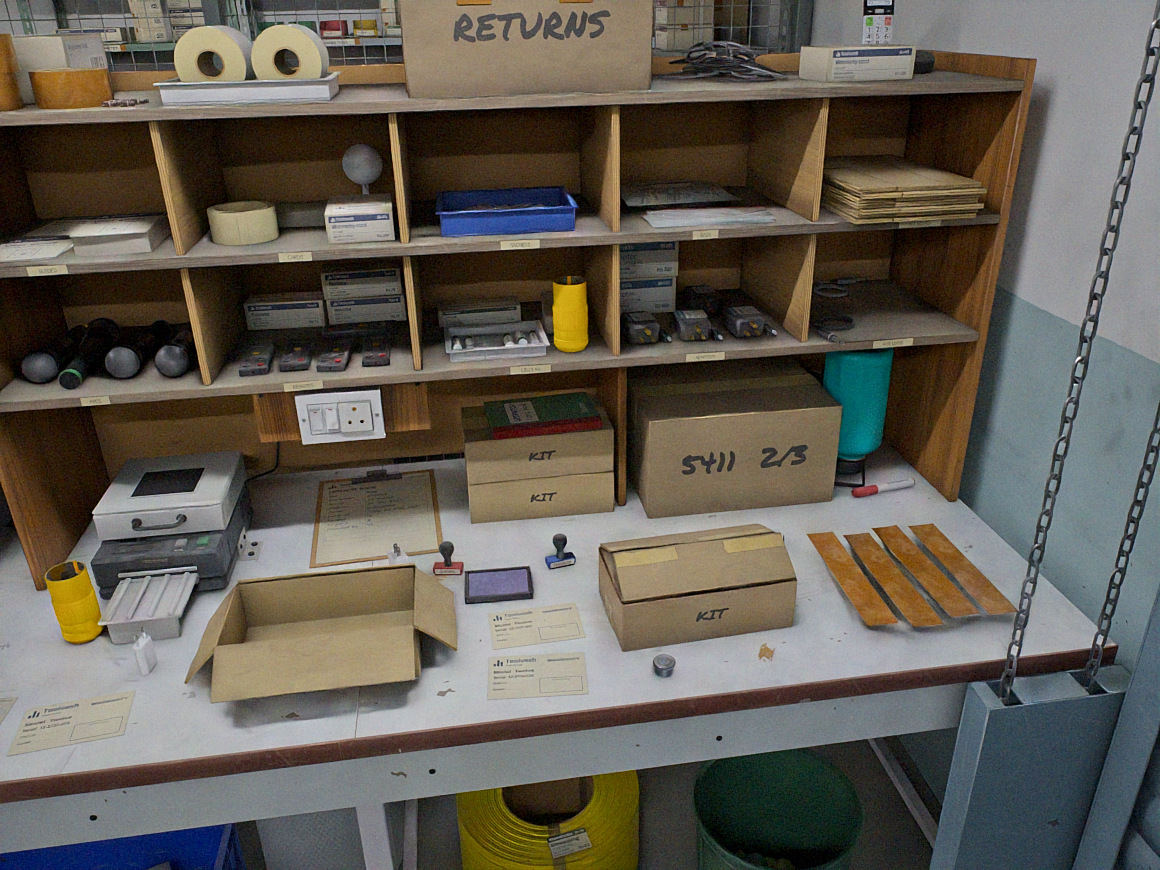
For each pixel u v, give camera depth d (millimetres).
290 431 1495
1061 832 1393
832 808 1790
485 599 1448
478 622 1407
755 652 1330
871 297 1765
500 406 1701
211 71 1321
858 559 1546
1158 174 1246
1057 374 1490
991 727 1271
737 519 1673
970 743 1312
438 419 1860
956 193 1428
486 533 1645
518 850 1783
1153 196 1258
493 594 1455
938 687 1323
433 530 1649
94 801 1177
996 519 1697
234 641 1316
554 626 1393
